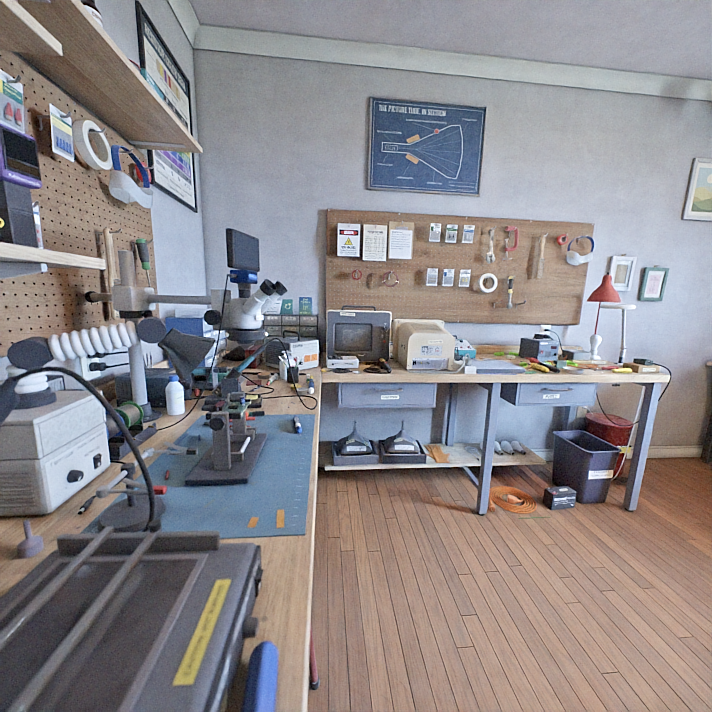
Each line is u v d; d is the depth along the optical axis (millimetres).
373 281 1954
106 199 986
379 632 1101
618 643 1087
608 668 1011
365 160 1851
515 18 1526
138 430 789
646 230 2096
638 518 1725
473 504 1805
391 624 1129
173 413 911
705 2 1419
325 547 1467
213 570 339
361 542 1503
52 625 276
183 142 1134
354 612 1169
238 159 1785
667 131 1993
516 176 1952
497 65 1804
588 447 1994
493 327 2112
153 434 777
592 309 2158
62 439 514
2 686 233
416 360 1553
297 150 1807
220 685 247
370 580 1303
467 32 1613
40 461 476
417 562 1398
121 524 462
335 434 2137
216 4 1495
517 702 920
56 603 295
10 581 384
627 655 1050
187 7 1502
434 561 1406
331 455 1987
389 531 1579
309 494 568
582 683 970
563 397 1623
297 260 1913
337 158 1835
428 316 2027
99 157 915
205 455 662
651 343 2249
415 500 1826
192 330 1373
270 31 1640
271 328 1795
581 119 1929
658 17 1500
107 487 428
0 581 384
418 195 1915
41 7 604
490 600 1230
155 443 743
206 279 1882
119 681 238
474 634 1103
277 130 1779
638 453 1715
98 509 515
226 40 1664
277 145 1792
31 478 477
